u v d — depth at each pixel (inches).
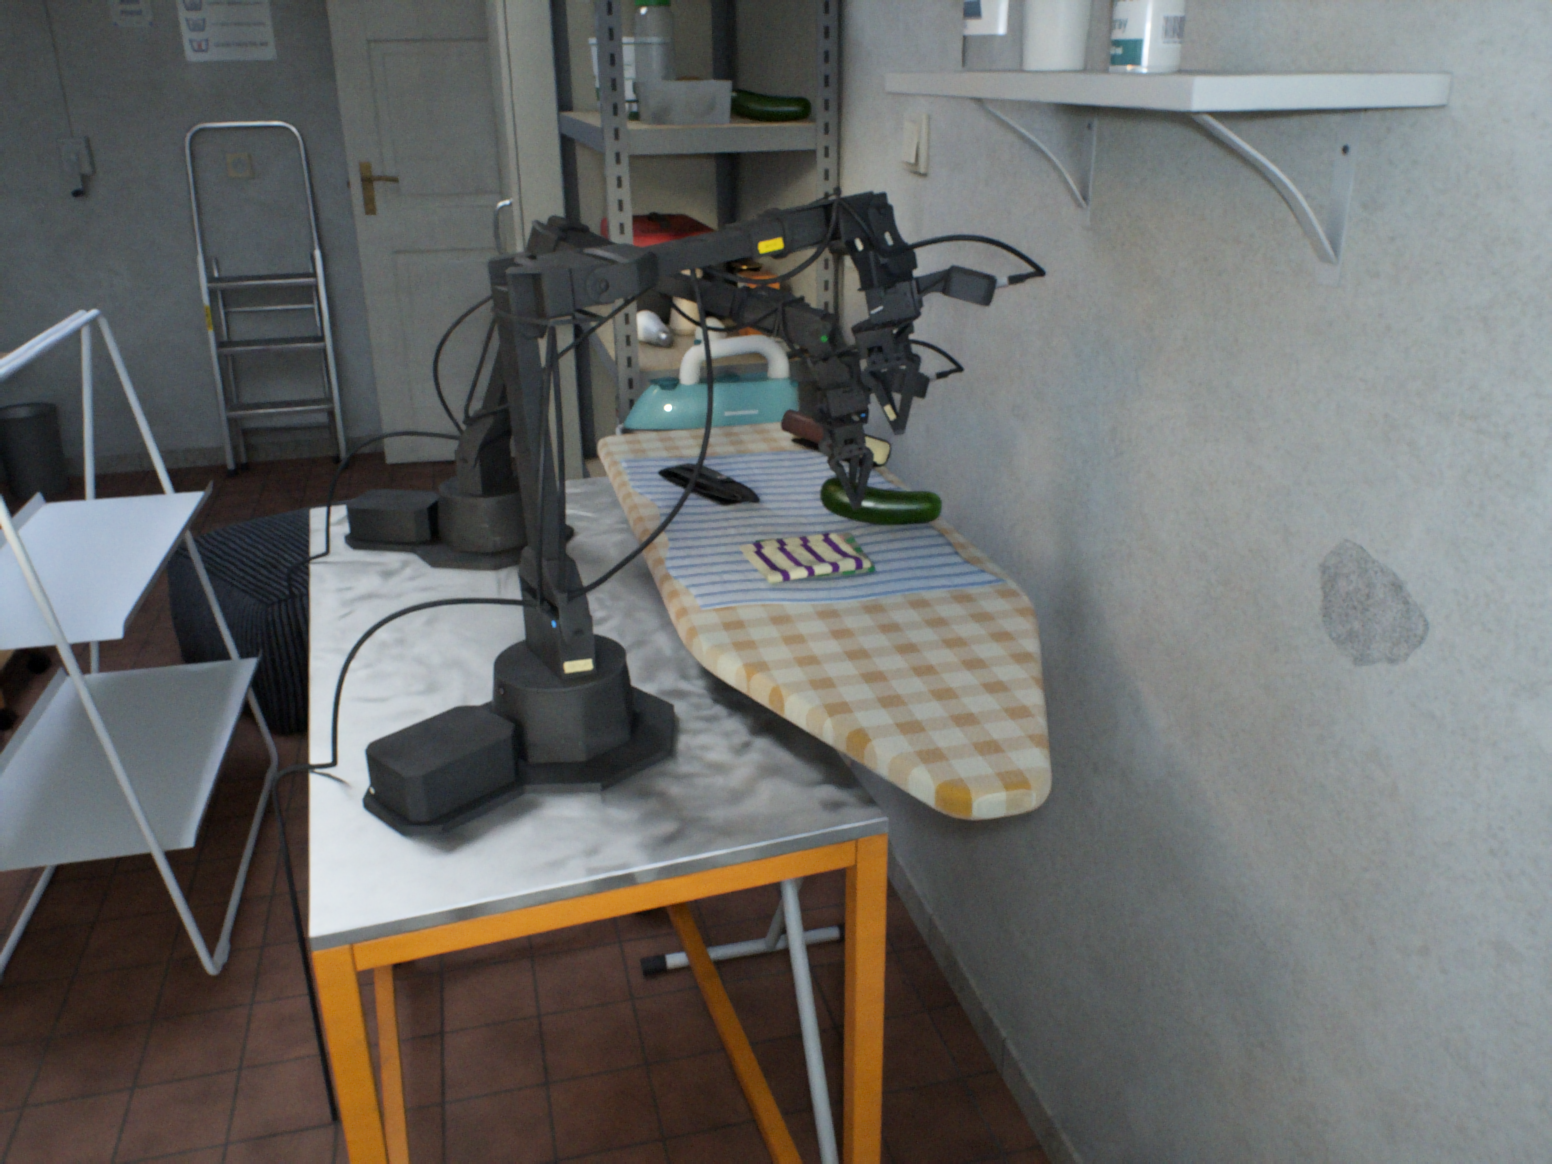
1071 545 59.54
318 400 187.43
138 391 186.29
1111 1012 60.49
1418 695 38.17
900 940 86.51
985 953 76.12
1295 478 42.82
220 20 172.10
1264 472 44.46
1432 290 35.94
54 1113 72.96
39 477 177.60
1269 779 46.06
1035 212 59.58
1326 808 43.02
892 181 77.97
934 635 49.87
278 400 191.63
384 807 42.96
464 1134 71.23
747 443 75.25
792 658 48.10
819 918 88.84
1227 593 47.45
